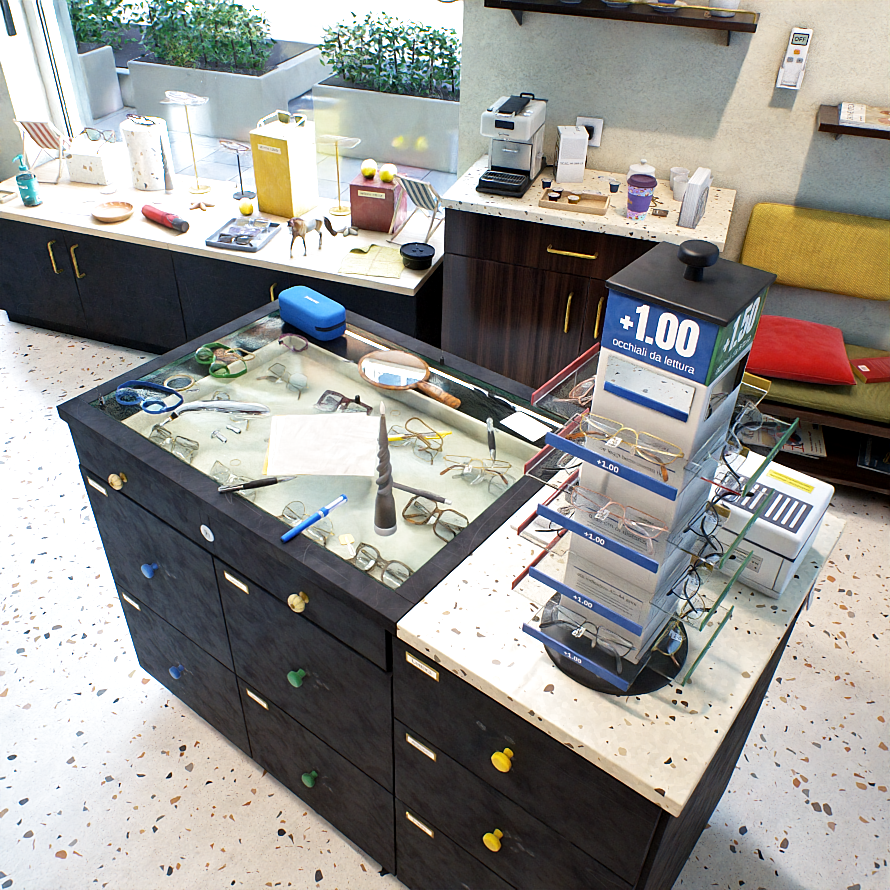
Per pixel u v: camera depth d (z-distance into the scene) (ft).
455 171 17.070
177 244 9.867
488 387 5.699
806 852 6.119
